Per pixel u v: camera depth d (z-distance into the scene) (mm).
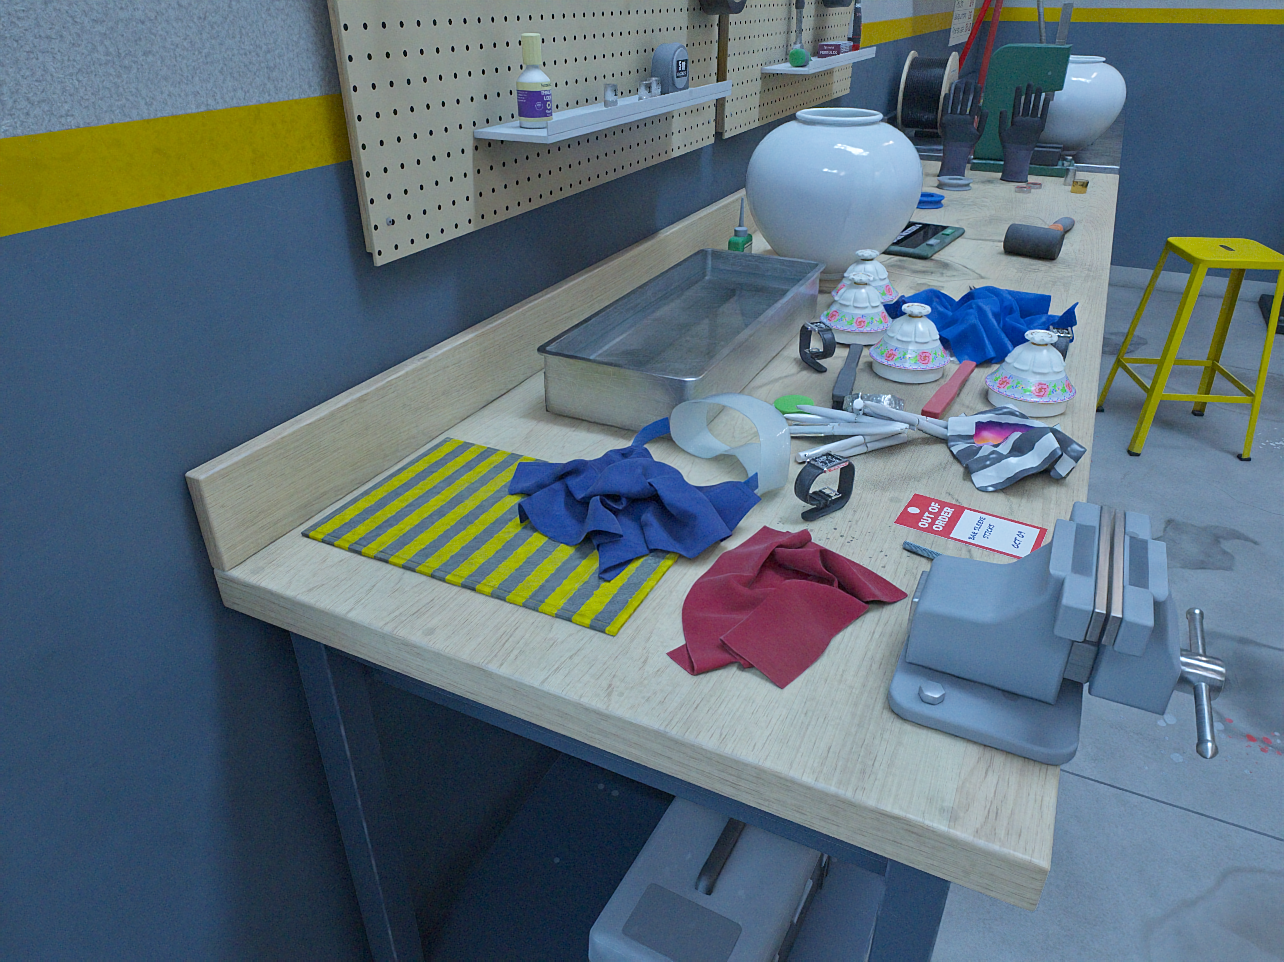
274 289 806
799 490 855
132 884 806
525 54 954
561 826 1407
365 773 963
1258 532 2509
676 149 1455
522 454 1002
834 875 1328
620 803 1446
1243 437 3038
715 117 1631
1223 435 3051
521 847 1372
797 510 894
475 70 957
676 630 728
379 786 992
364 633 743
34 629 671
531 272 1185
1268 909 1485
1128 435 3053
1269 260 2626
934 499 911
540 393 1153
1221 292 4394
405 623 736
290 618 785
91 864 762
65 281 637
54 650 689
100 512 699
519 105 977
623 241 1406
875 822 577
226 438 794
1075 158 2722
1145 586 571
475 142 984
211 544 789
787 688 667
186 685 813
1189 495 2692
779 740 621
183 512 769
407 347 990
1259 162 4097
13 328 612
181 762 827
